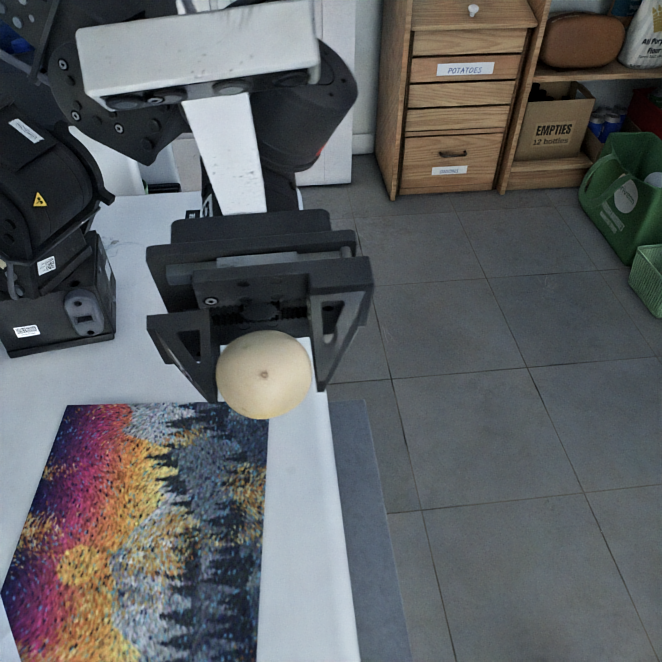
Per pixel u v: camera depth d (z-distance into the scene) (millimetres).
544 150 2194
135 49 209
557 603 1168
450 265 1949
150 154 324
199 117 244
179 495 419
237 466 436
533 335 1714
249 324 312
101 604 364
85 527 401
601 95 2424
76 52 294
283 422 467
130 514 408
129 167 785
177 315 288
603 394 1554
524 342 1693
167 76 210
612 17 1878
